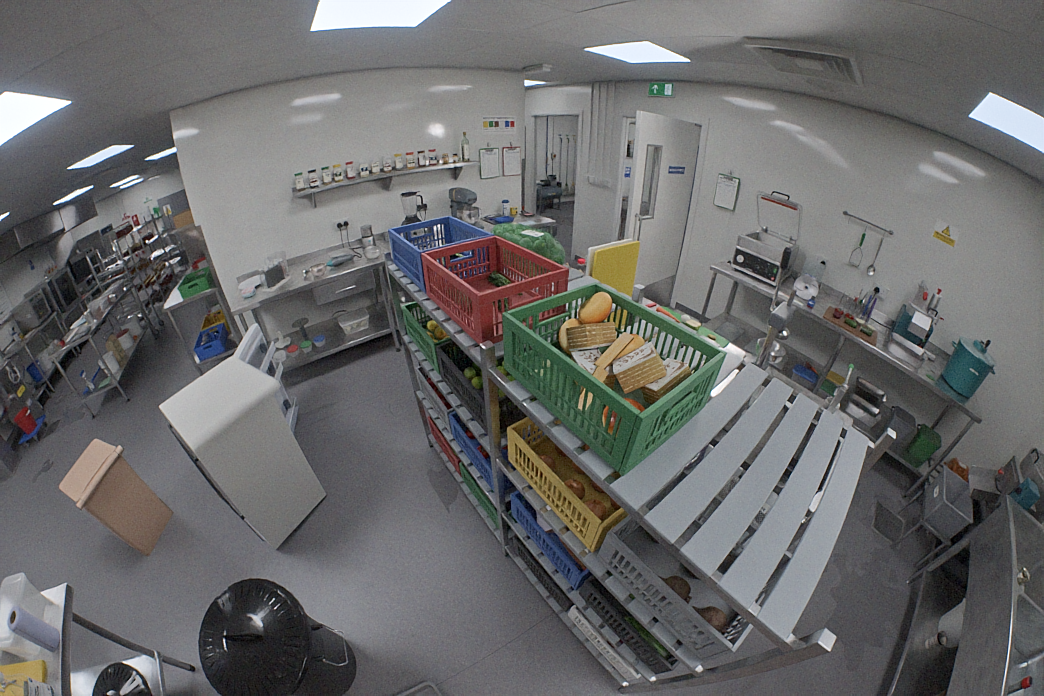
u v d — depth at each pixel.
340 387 2.692
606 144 3.699
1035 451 0.575
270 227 2.382
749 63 1.518
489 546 1.684
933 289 1.506
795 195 2.263
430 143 2.869
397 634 1.260
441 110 2.749
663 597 0.710
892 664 0.751
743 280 2.378
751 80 1.933
